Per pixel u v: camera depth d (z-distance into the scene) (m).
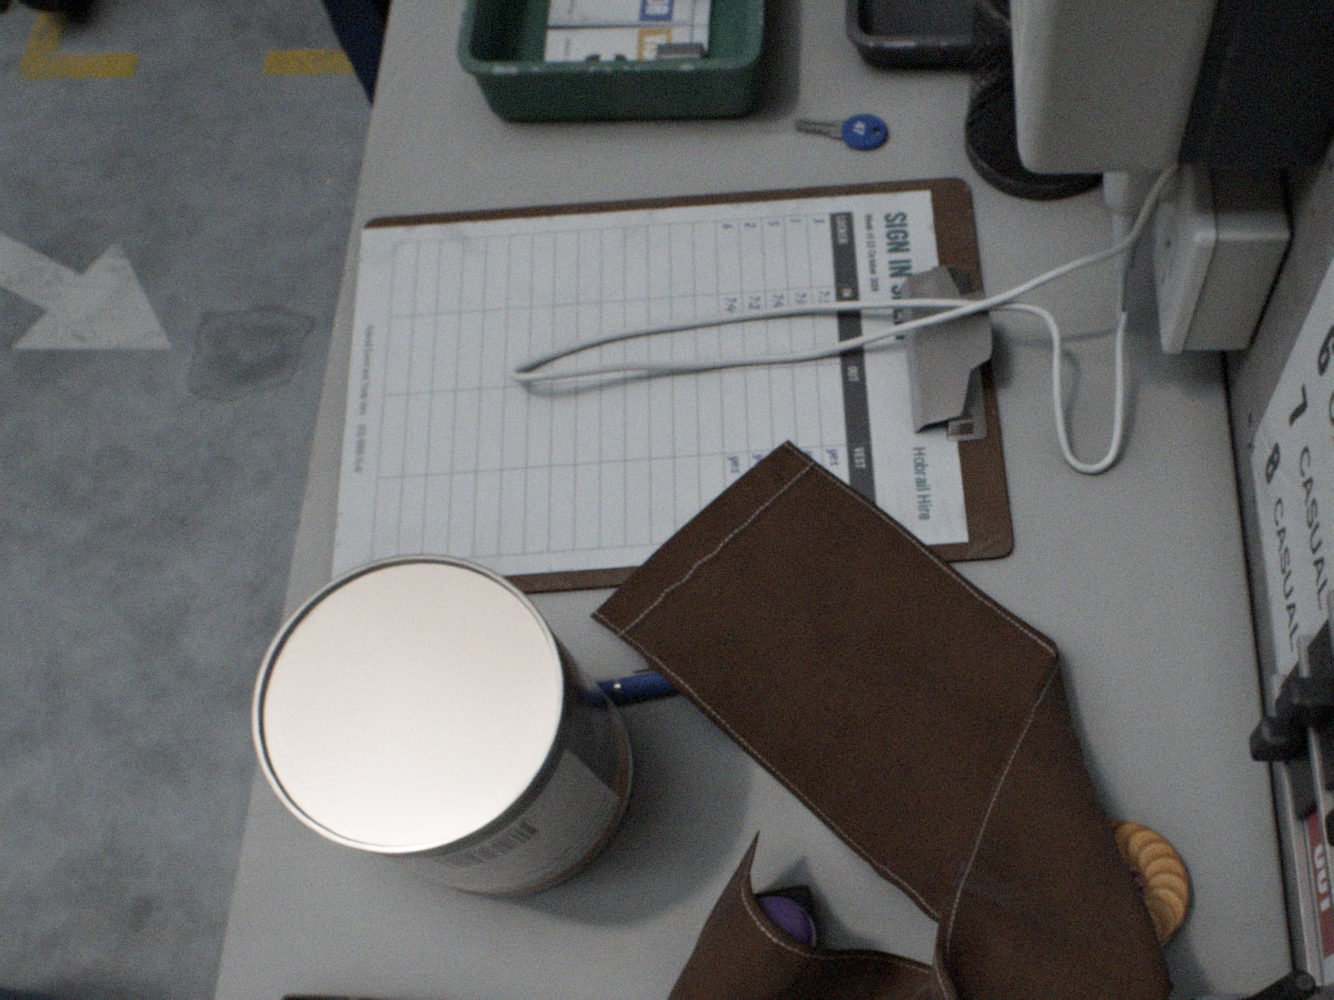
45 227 1.830
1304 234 0.506
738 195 0.661
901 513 0.594
